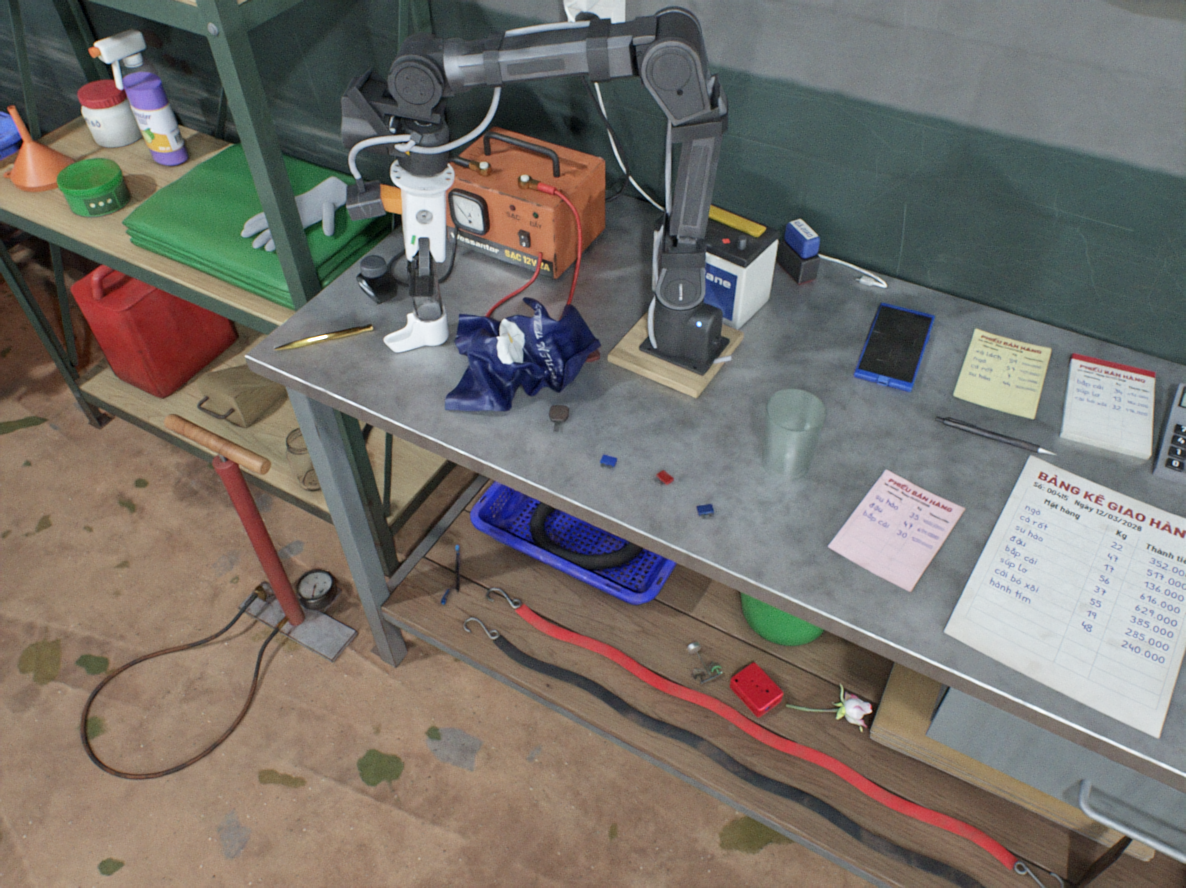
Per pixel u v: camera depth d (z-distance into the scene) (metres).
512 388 1.238
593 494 1.150
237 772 1.806
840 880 1.657
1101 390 1.239
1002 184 1.257
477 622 1.760
